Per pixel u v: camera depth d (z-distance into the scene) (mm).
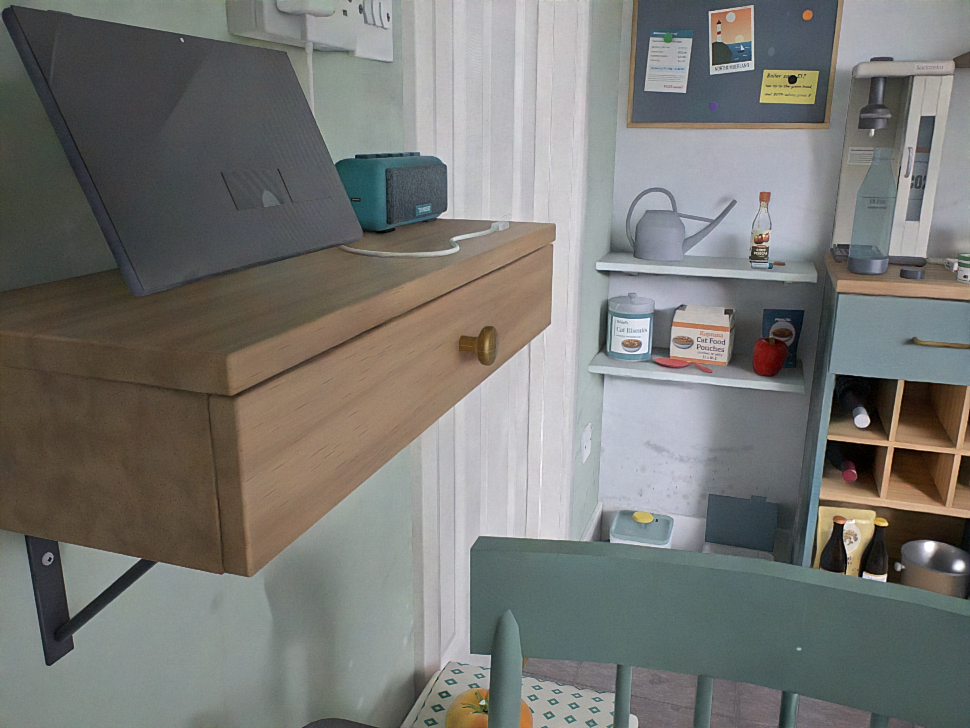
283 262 560
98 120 355
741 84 2030
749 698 1786
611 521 2448
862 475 1926
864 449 2086
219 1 604
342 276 507
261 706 755
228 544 359
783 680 587
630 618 606
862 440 1784
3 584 474
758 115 2036
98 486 375
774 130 2042
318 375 399
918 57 1903
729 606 585
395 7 876
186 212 387
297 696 818
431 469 1063
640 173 2174
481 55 1370
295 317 395
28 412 378
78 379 362
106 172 350
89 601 539
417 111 916
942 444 1751
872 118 1847
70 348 354
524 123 1640
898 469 1963
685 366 2052
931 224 1984
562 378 1850
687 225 2169
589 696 1052
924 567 1867
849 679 569
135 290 348
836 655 568
